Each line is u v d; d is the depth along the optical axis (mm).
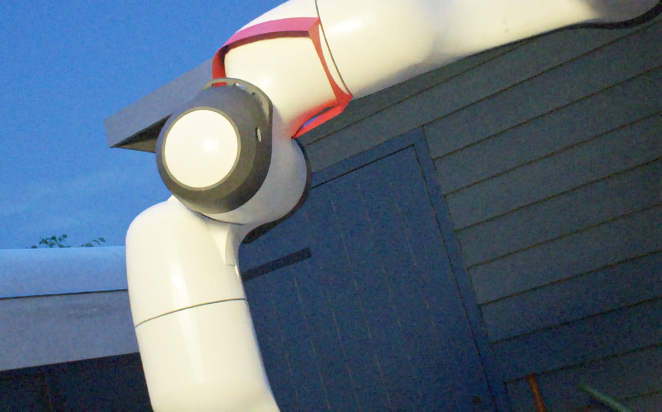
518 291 3107
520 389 3089
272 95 941
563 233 3027
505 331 3128
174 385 914
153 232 958
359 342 3471
